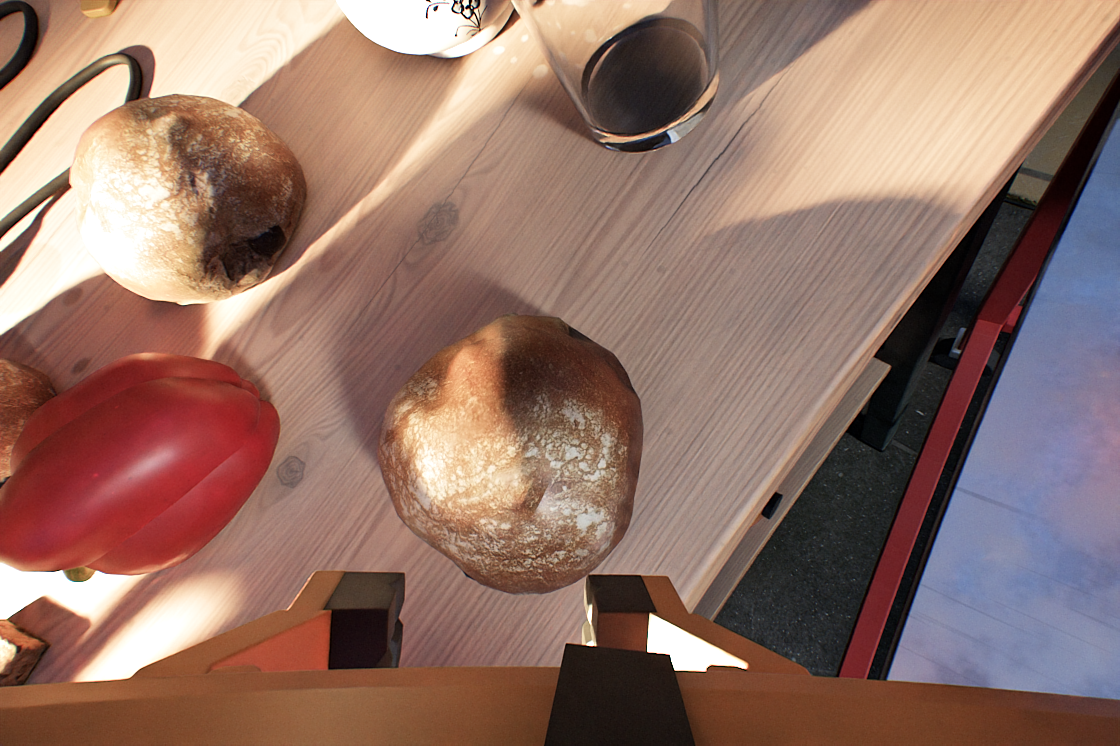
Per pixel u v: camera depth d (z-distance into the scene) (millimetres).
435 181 350
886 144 285
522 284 317
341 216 362
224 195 328
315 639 106
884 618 818
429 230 342
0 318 408
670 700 68
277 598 307
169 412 273
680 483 269
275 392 341
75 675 325
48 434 280
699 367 280
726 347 279
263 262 354
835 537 1043
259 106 402
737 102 311
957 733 73
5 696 73
